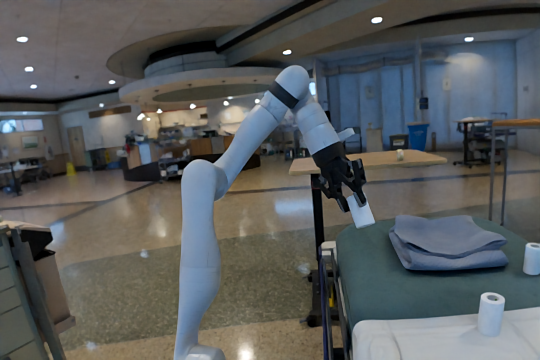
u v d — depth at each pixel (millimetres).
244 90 10083
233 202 4689
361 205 674
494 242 803
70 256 3022
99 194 6733
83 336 1690
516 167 5111
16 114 10991
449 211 3250
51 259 1168
